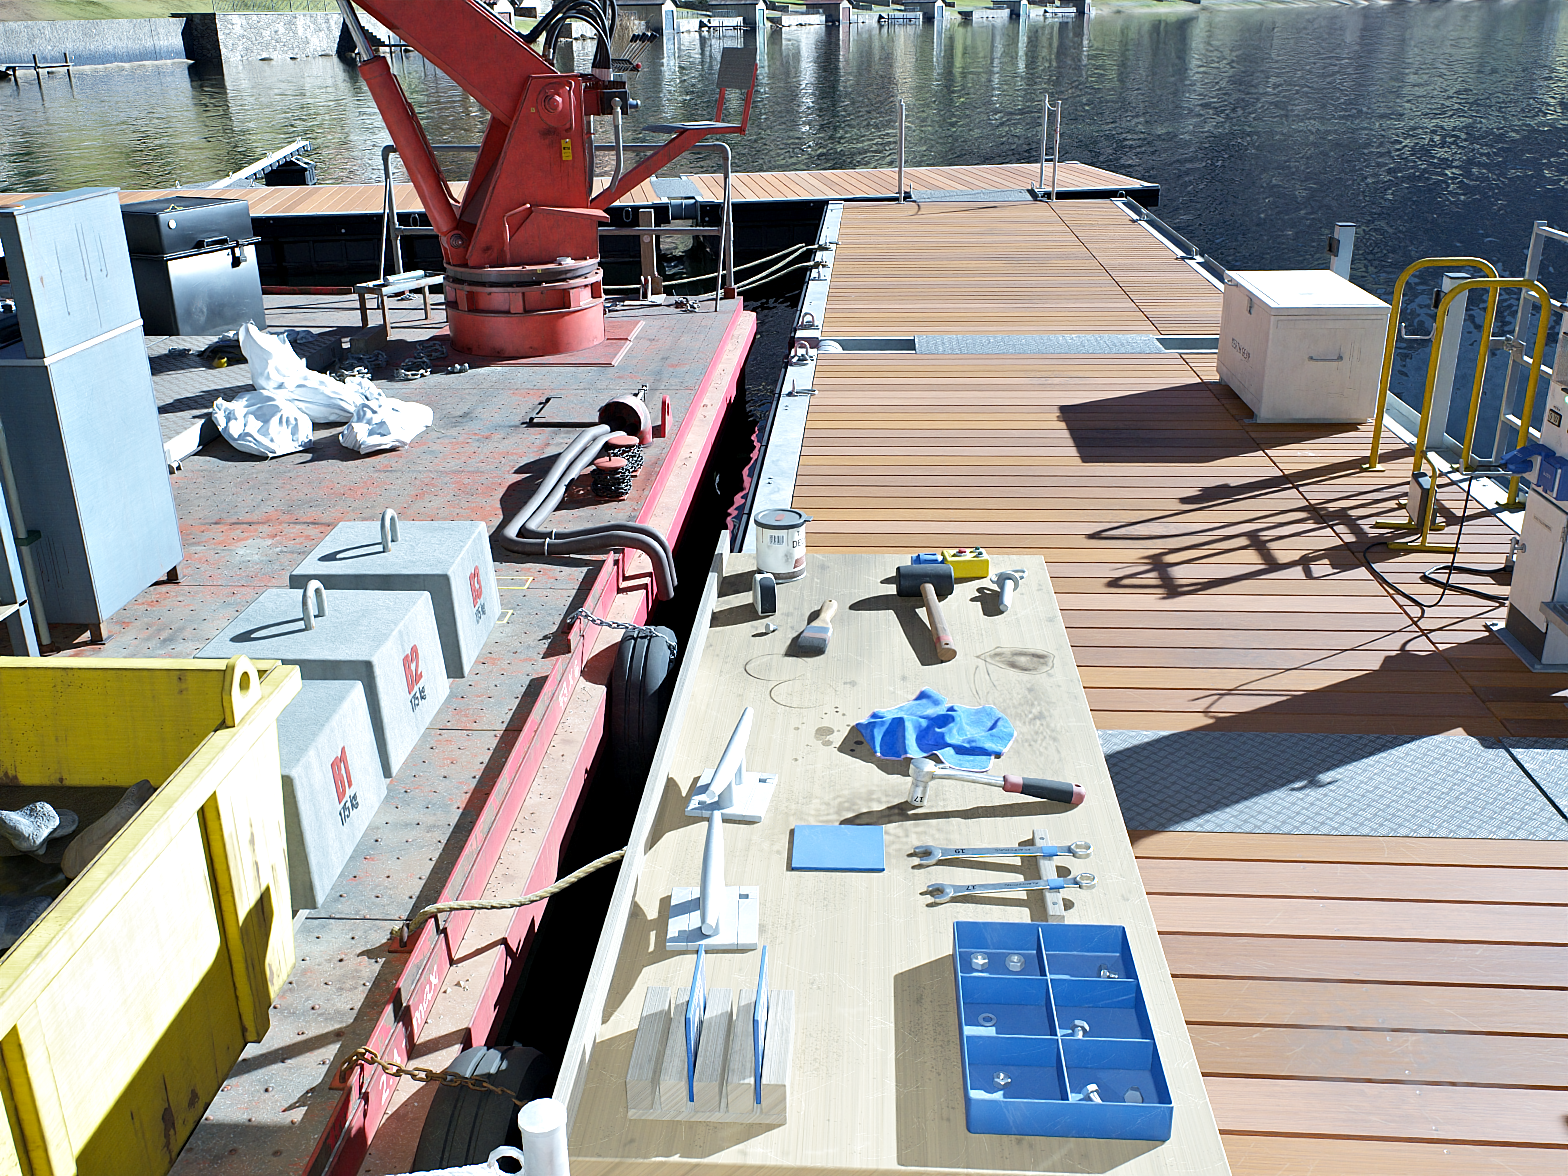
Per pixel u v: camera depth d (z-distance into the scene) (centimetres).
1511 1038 276.2
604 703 445.3
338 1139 255.6
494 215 816.5
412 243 1547.4
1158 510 566.5
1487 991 289.3
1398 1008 284.7
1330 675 424.7
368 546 425.6
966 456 638.1
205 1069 248.2
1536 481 423.7
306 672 352.5
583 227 833.2
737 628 262.6
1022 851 188.4
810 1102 148.5
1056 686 238.0
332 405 696.4
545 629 465.8
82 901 202.5
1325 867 330.9
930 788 207.6
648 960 171.1
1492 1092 262.7
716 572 275.2
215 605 489.5
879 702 233.6
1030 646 253.1
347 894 327.0
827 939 174.3
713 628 262.8
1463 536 532.3
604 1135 144.6
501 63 799.0
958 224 1319.7
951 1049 155.6
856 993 164.7
